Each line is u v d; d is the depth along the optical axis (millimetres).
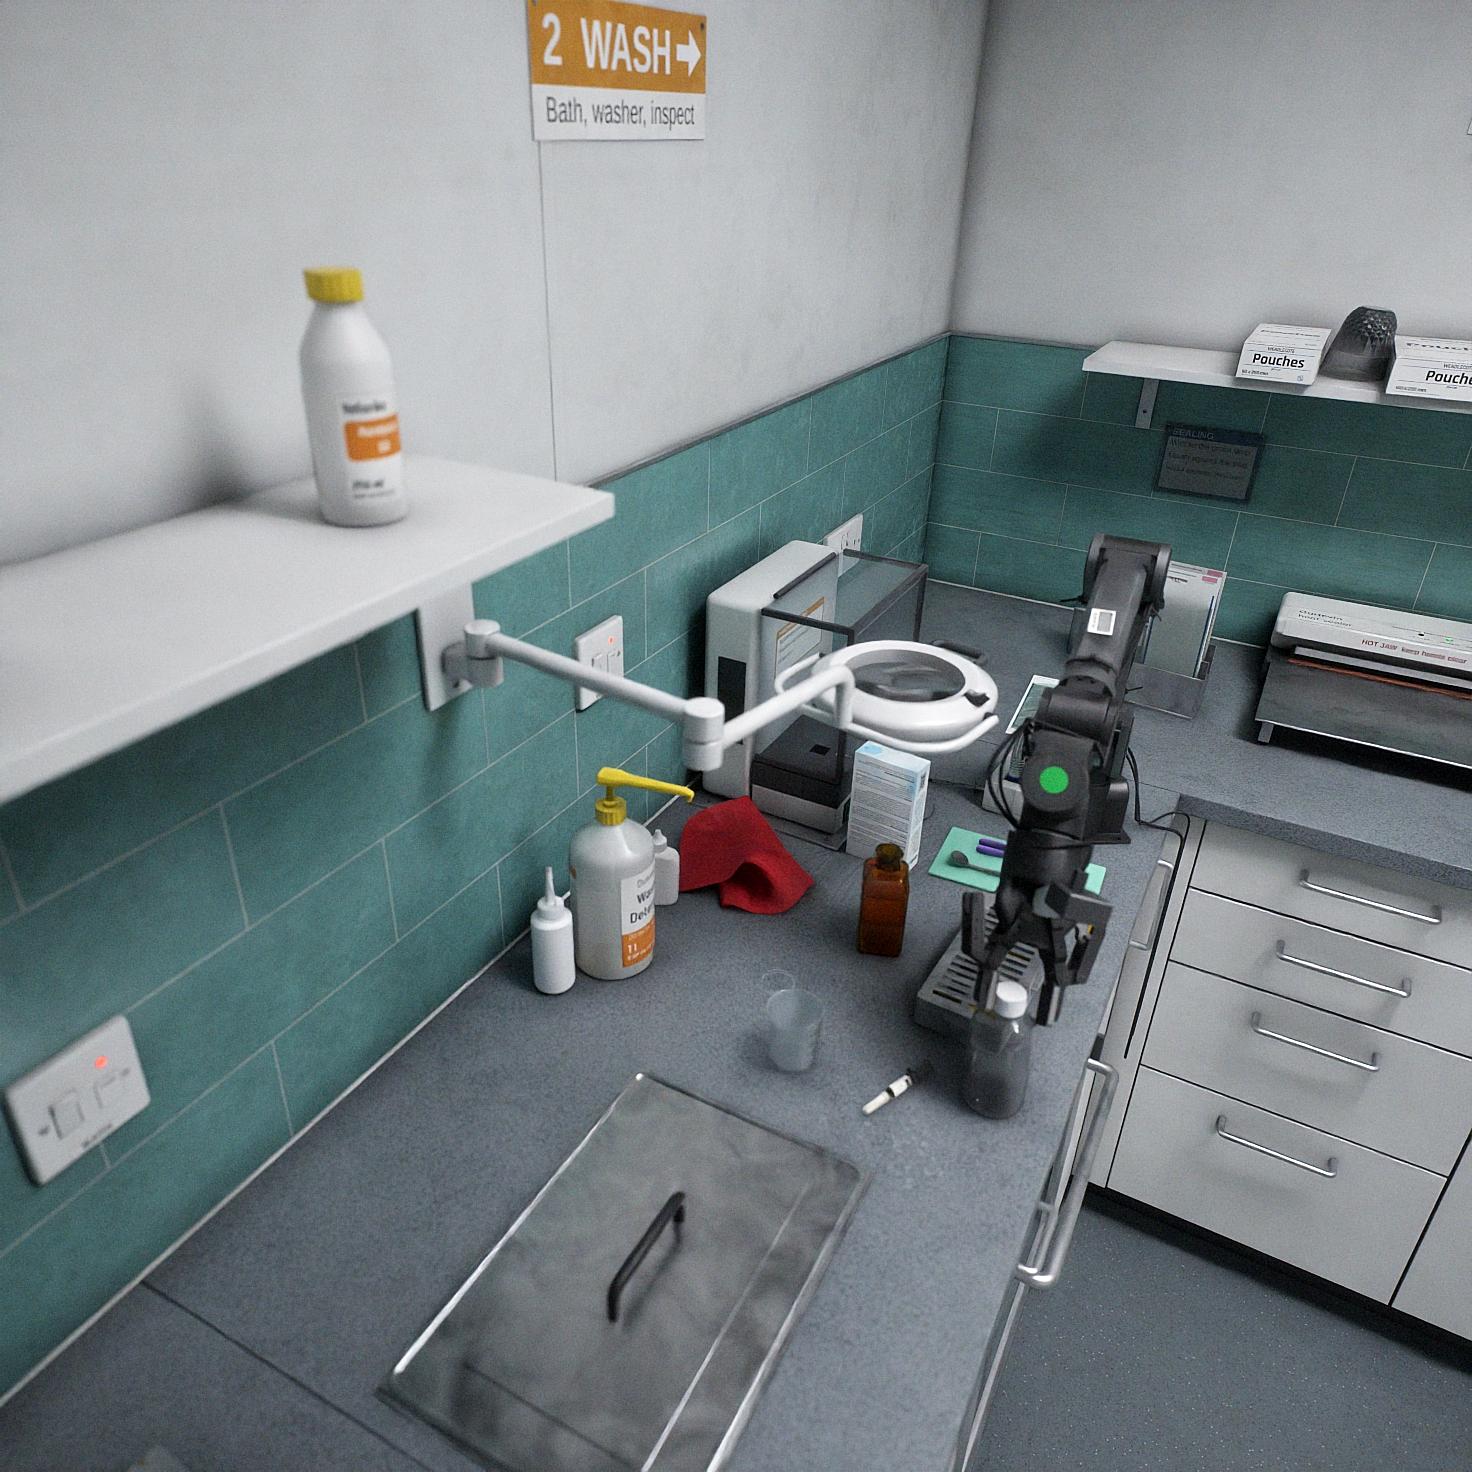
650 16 1080
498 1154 1016
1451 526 1847
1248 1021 1728
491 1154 1016
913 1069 1122
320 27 772
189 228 724
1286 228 1791
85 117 653
